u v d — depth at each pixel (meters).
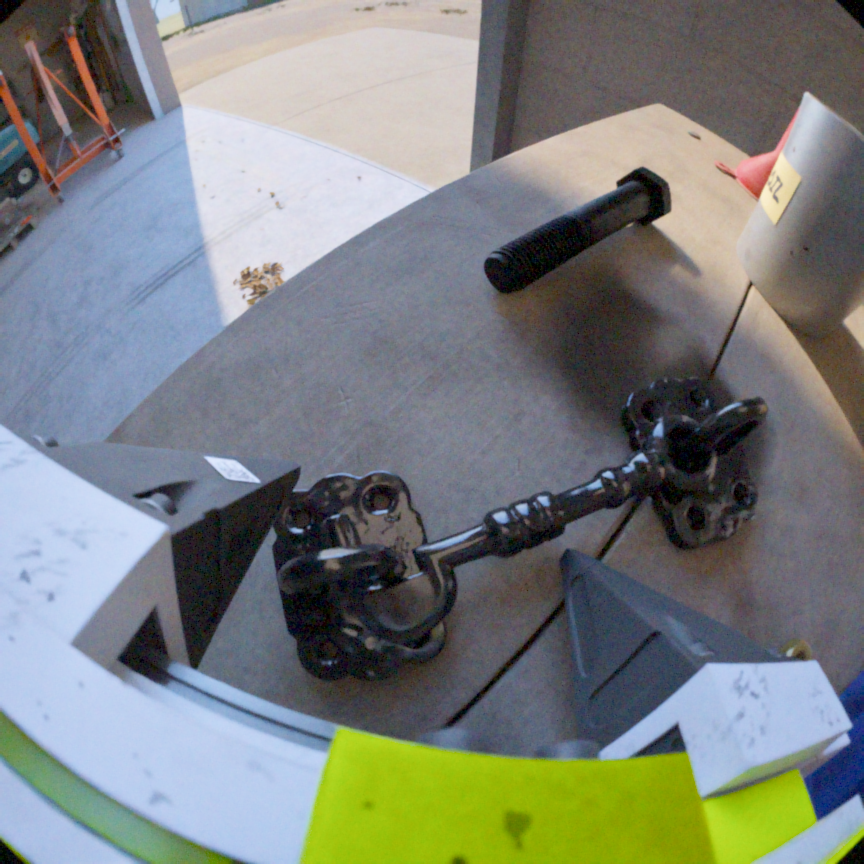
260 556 0.118
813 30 0.174
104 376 1.186
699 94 0.471
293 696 0.101
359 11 4.643
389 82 2.259
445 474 0.130
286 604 0.107
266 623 0.110
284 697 0.100
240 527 0.069
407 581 0.103
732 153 0.264
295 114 2.028
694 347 0.153
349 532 0.110
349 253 0.172
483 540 0.106
